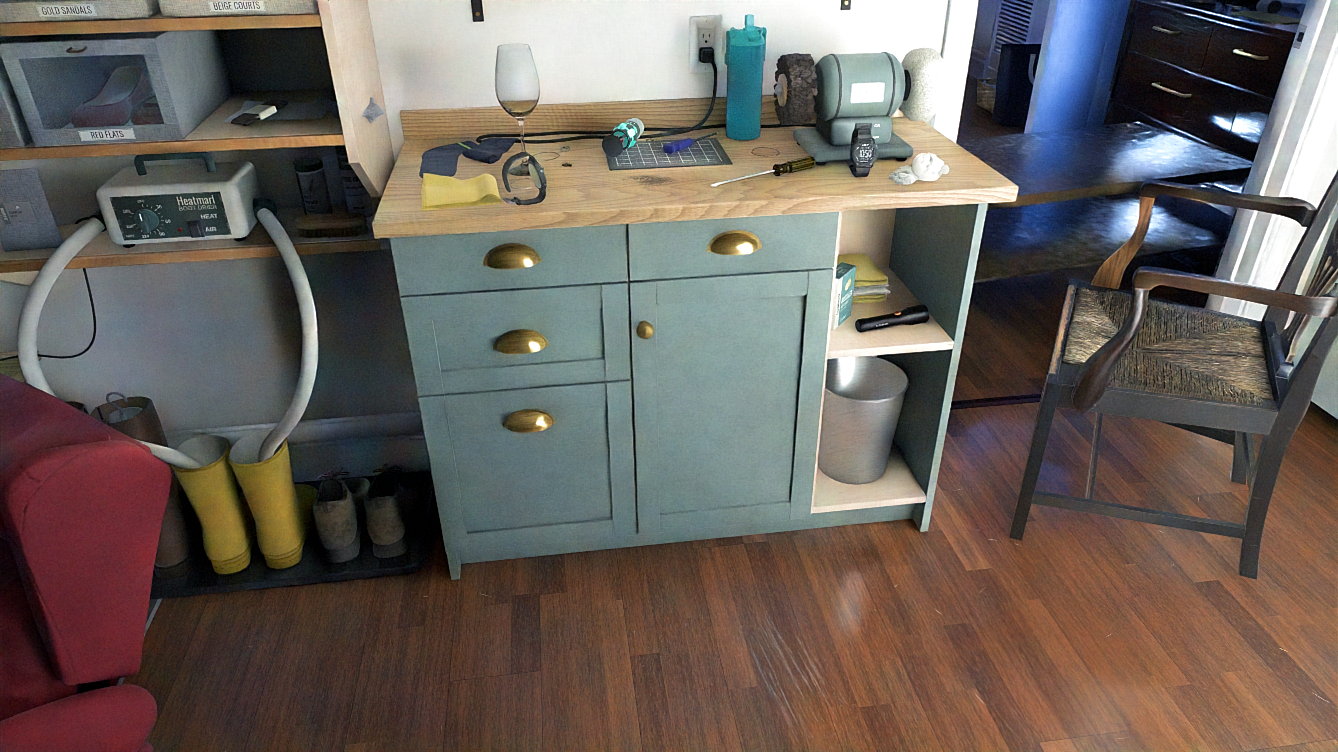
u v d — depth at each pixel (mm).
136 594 1343
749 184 1642
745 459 1939
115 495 1271
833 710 1703
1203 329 2110
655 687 1752
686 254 1665
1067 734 1654
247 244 1776
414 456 2309
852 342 1874
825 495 2090
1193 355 2001
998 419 2553
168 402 2152
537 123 1924
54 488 1194
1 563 1314
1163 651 1821
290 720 1691
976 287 3306
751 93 1828
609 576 2017
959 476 2326
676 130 1943
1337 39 2102
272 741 1652
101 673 1328
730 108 1856
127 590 1329
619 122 1948
